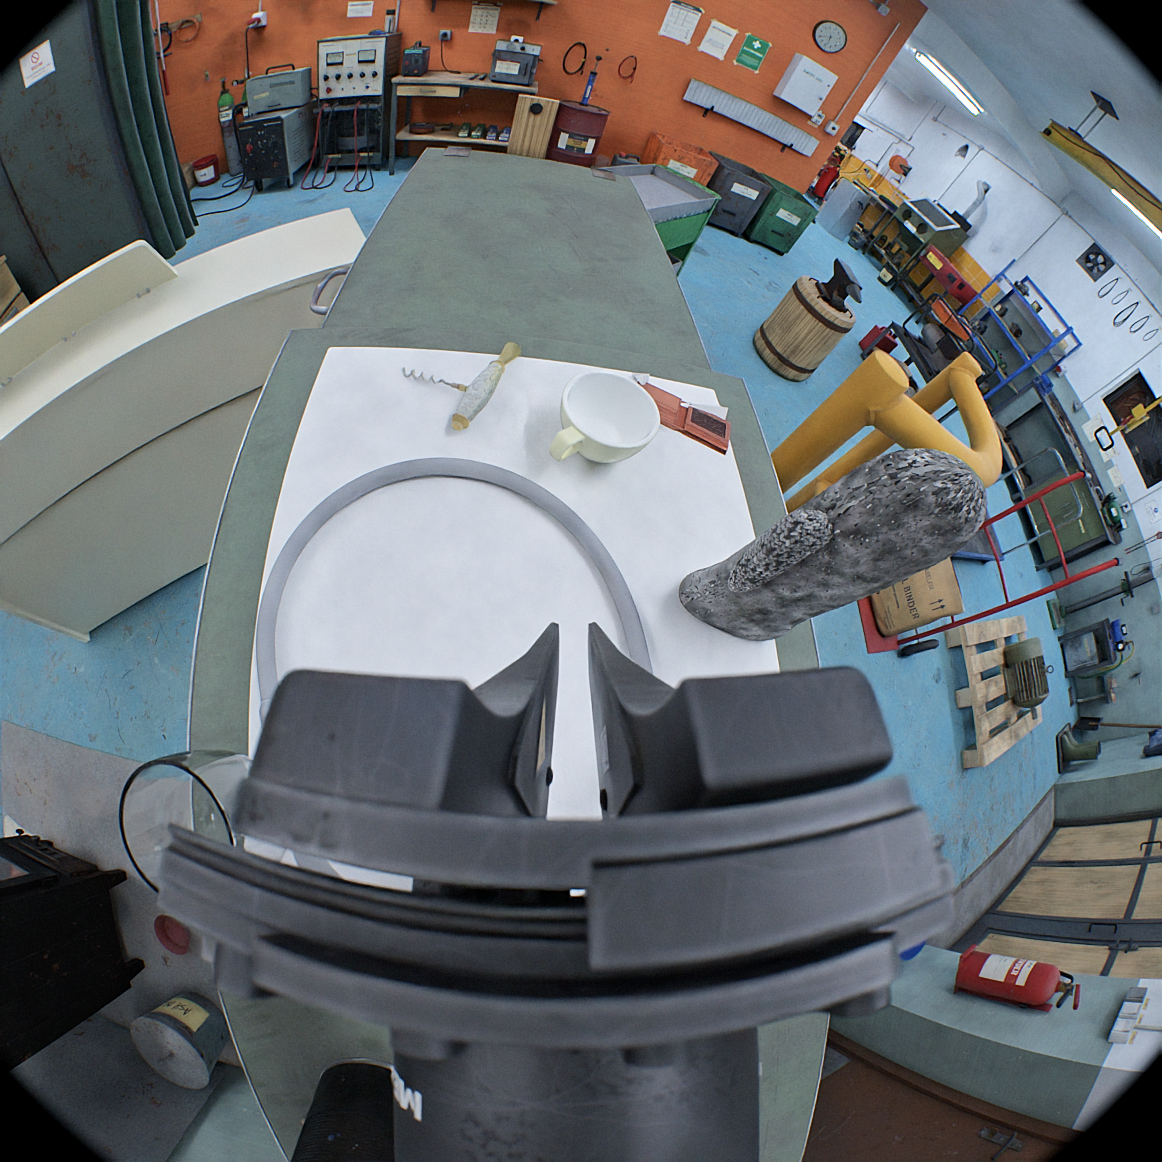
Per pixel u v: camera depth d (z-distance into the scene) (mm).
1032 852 1563
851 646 1642
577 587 381
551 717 118
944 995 670
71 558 635
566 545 393
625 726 69
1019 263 2513
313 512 325
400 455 382
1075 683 2416
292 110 1428
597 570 392
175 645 989
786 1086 221
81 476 517
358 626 320
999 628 1877
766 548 255
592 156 2332
